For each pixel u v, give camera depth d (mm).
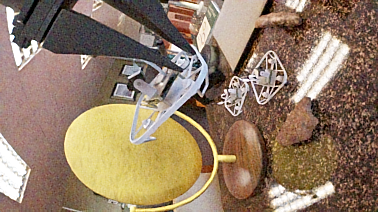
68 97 2875
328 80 180
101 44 74
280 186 229
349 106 147
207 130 2419
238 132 350
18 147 1373
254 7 349
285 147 241
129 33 6821
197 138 2269
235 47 428
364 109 126
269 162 269
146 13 78
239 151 327
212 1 743
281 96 270
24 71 1401
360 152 122
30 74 1538
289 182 214
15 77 1246
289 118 210
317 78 199
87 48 71
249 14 370
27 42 56
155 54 93
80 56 3086
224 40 506
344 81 156
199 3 1049
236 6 445
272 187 245
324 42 186
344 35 152
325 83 185
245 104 379
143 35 6373
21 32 51
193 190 550
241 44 398
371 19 109
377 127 108
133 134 141
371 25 111
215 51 575
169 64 101
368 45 120
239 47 407
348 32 146
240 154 321
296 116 197
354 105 140
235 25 441
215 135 509
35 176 1710
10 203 1011
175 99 135
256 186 268
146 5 75
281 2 277
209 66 564
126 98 5174
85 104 3965
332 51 174
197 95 554
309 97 203
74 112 3282
